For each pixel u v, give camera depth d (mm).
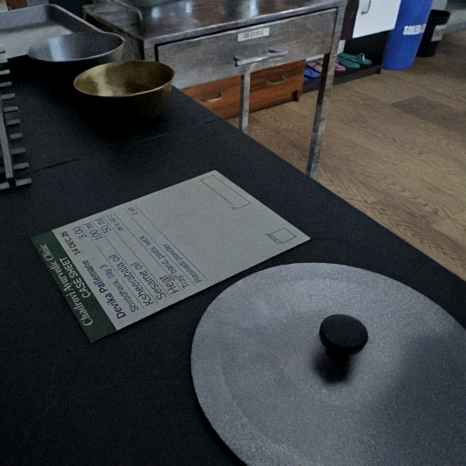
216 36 980
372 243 380
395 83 2816
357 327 267
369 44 2925
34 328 333
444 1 3296
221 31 1076
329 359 279
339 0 1072
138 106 539
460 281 341
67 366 305
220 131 558
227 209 429
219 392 275
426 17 2776
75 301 349
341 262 365
